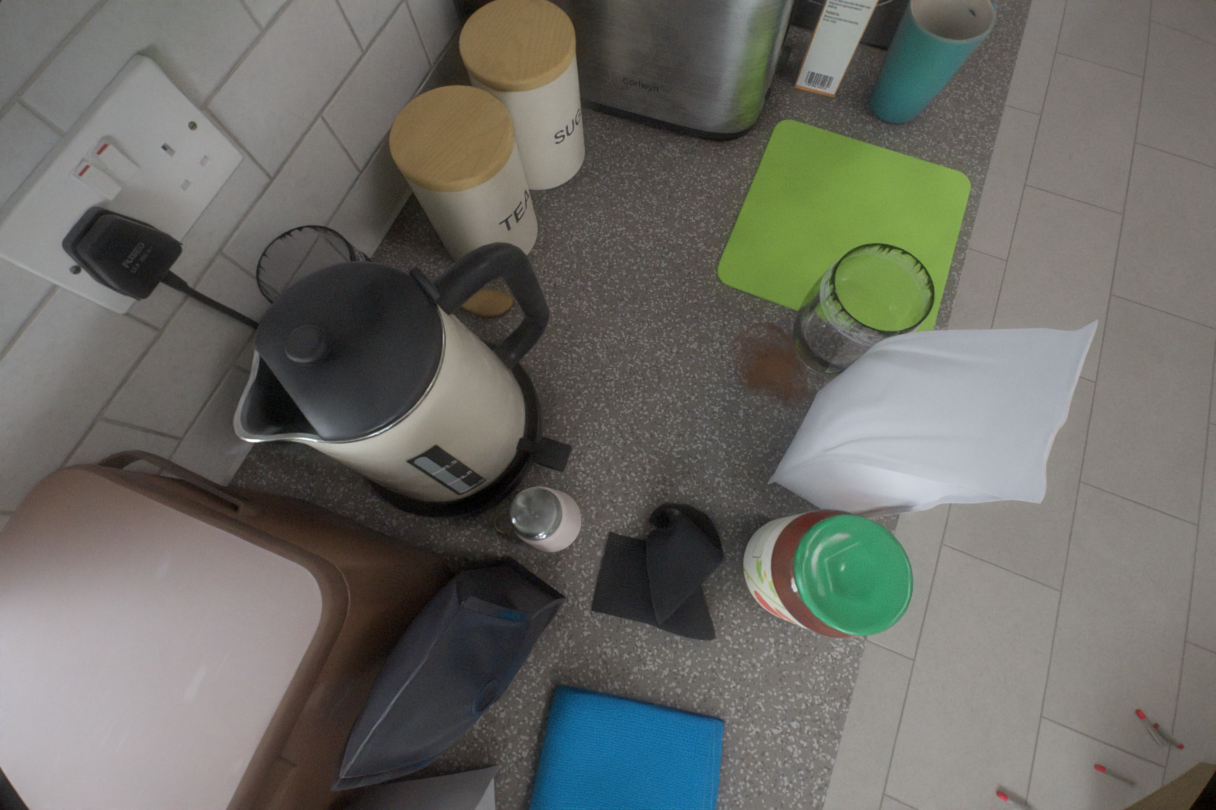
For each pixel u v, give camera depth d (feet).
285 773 0.874
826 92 2.086
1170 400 4.722
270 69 1.311
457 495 1.487
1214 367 4.805
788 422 1.698
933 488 1.075
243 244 1.422
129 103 1.037
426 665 0.835
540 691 1.479
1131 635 4.154
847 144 2.016
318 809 1.137
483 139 1.457
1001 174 5.491
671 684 1.477
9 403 1.060
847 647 1.495
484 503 1.568
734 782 1.402
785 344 1.780
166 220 1.184
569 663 1.499
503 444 1.459
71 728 0.850
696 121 1.959
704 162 2.012
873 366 1.216
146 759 0.835
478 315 1.838
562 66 1.547
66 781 0.826
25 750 0.839
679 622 1.502
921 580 4.314
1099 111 5.706
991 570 4.324
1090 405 4.725
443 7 1.800
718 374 1.753
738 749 1.425
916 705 4.042
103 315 1.164
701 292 1.845
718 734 1.423
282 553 0.930
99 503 0.961
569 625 1.530
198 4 1.112
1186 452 4.578
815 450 1.266
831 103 2.085
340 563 1.010
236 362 1.545
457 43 1.939
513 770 1.422
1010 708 4.022
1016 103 5.764
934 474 0.969
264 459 1.700
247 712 0.853
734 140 2.040
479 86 1.591
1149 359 4.843
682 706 1.460
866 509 1.372
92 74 0.989
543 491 1.298
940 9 1.828
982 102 2.069
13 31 0.853
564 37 1.565
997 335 1.049
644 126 2.070
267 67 1.302
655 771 1.386
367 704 0.930
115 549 0.936
